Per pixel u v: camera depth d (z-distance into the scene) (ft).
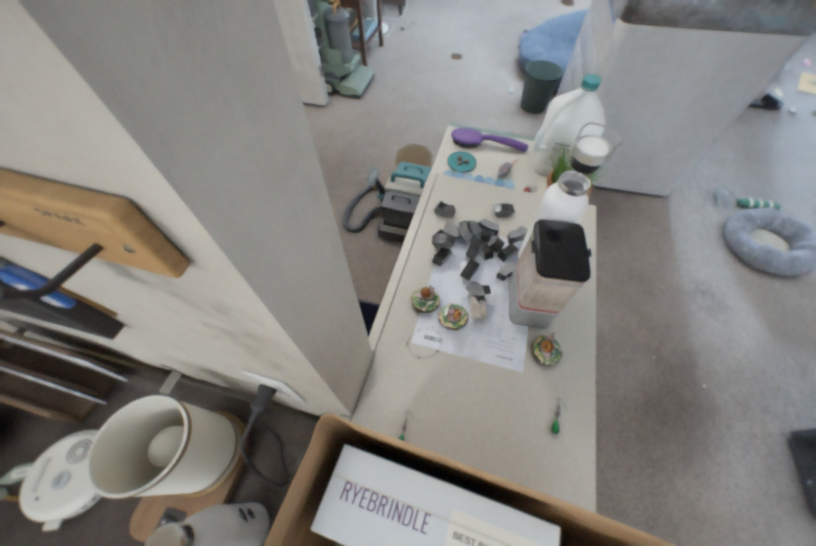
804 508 4.306
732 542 4.112
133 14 0.395
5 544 1.953
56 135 0.459
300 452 2.186
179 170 0.493
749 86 5.115
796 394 5.009
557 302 1.945
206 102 0.511
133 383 2.398
